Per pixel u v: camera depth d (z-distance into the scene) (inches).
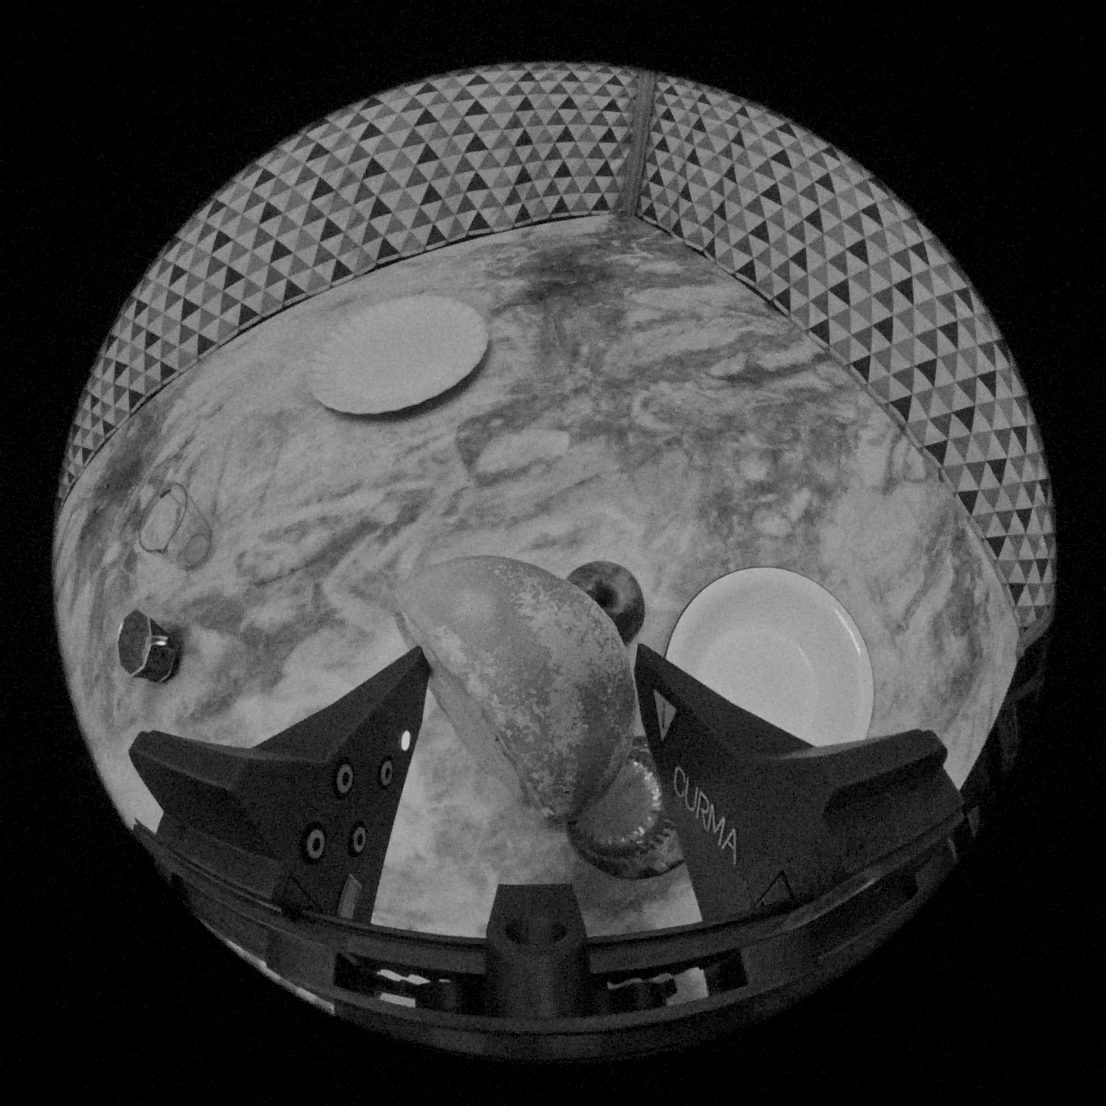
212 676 12.37
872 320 17.28
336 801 2.68
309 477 15.80
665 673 4.12
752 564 15.04
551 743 3.98
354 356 18.20
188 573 13.87
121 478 15.74
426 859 10.73
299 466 16.02
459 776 11.85
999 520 14.69
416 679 4.31
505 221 24.12
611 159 22.18
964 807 35.52
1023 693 27.96
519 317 20.13
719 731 3.11
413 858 10.71
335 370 17.73
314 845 2.26
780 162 14.62
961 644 13.94
